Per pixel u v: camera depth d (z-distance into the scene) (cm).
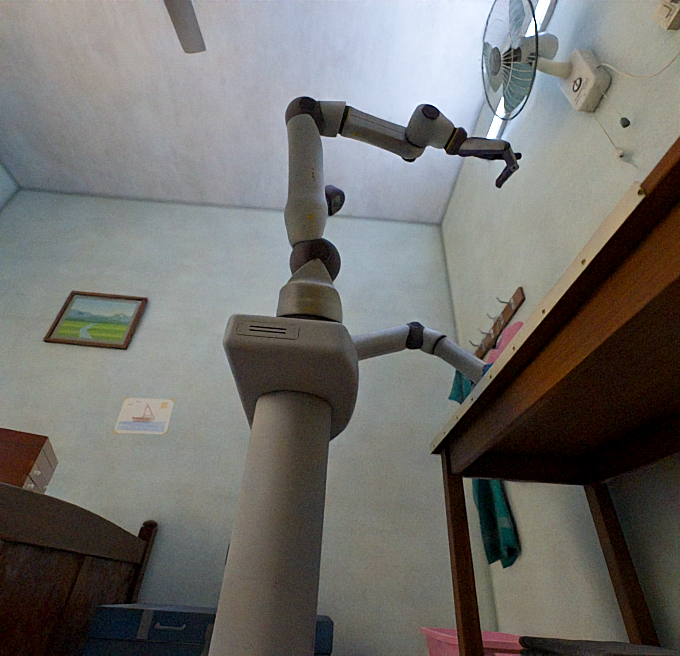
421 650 163.4
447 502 104.8
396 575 178.9
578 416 90.1
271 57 231.7
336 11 211.7
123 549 152.7
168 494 192.7
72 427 208.9
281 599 59.5
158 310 257.9
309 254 78.2
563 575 128.5
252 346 67.7
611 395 80.6
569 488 129.4
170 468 200.1
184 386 227.4
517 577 157.2
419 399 232.5
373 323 263.2
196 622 117.3
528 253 171.8
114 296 257.8
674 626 88.1
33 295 258.2
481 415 90.3
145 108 260.7
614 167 120.8
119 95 254.7
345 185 301.3
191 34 196.1
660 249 43.6
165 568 174.6
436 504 198.3
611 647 69.1
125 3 214.3
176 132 273.4
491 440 84.2
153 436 209.1
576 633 120.0
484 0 204.3
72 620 125.6
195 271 280.0
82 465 197.9
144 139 278.9
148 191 315.7
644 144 109.4
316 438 76.7
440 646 131.4
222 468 201.9
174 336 247.0
